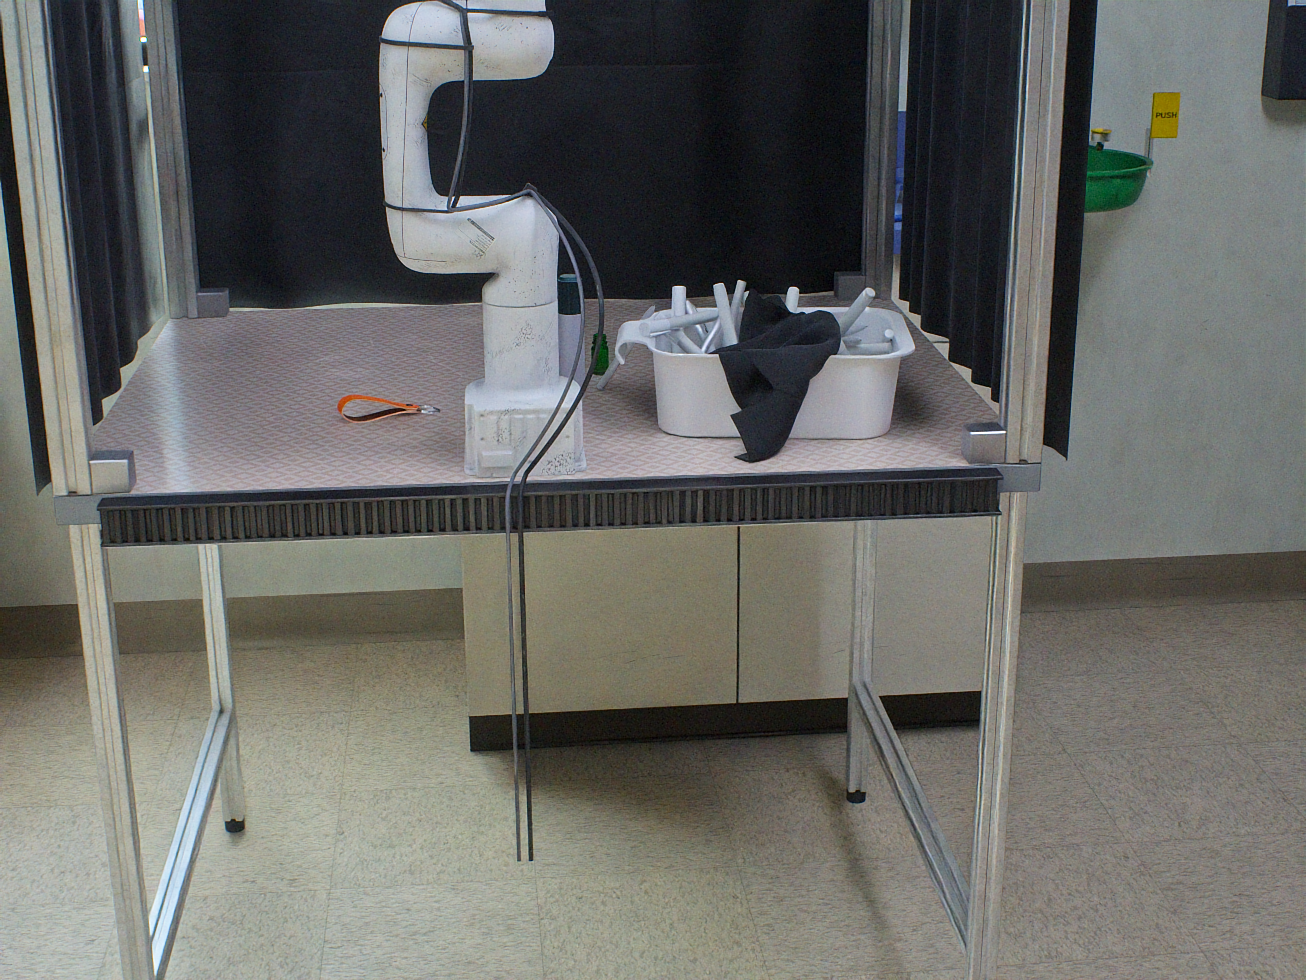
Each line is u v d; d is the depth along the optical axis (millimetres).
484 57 1857
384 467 1994
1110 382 3601
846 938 2614
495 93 2627
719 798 3006
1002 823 2145
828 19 2638
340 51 2602
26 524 3475
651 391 2267
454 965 2556
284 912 2687
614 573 3010
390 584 3586
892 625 3089
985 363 2270
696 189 2689
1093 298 3542
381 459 2020
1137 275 3536
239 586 3557
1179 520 3711
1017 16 2063
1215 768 3088
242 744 3197
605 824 2928
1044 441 2052
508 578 1911
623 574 3012
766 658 3086
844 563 3045
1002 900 2705
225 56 2586
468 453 1973
